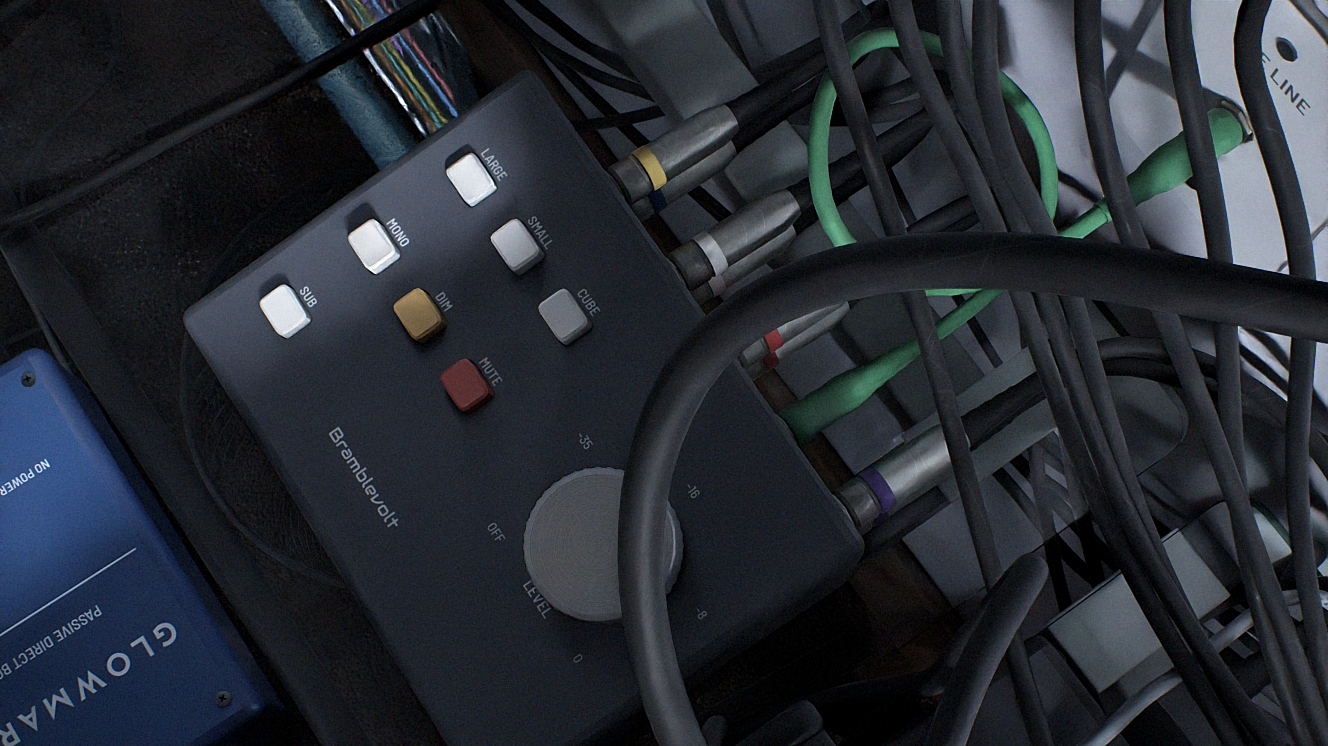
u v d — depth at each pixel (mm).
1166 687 454
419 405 535
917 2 631
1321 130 451
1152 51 500
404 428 535
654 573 253
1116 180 357
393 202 546
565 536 506
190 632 514
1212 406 407
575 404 528
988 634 322
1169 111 512
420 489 531
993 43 367
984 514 444
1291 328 195
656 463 242
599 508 506
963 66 386
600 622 502
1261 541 431
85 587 518
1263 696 741
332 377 540
